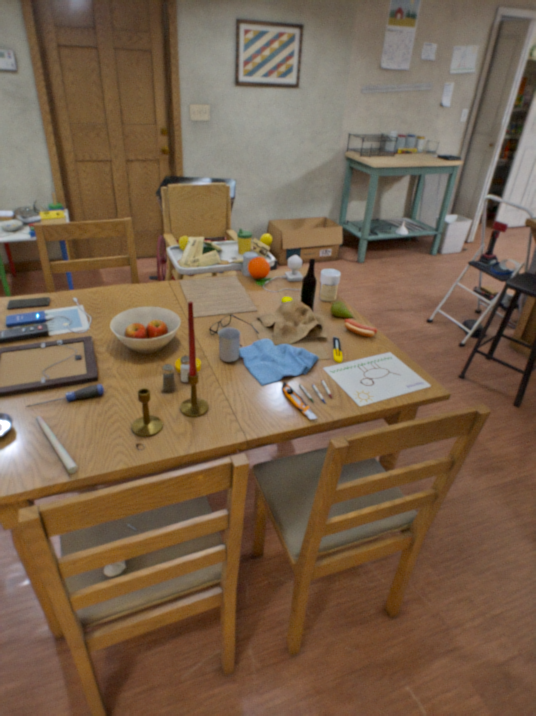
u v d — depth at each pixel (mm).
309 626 1608
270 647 1544
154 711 1378
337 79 4033
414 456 2327
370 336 1753
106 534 1335
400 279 4200
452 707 1429
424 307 3747
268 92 3884
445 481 1253
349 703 1423
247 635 1572
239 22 3537
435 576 1790
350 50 3949
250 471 2185
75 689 1414
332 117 4187
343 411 1390
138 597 1189
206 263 2201
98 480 1148
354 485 1114
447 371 2986
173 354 1597
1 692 1397
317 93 4032
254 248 2411
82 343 1599
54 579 914
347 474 1578
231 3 3472
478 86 4540
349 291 3925
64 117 3512
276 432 1297
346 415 1375
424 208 4997
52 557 872
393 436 1043
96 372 1456
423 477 1201
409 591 1733
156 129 3779
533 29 4131
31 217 3324
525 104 5337
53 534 842
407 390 1494
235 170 4116
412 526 1433
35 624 1564
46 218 3171
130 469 1167
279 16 3629
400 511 1277
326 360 1618
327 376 1537
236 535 1074
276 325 1713
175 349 1624
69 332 1680
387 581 1762
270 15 3603
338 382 1510
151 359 1564
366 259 4571
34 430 1252
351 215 4780
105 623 1579
